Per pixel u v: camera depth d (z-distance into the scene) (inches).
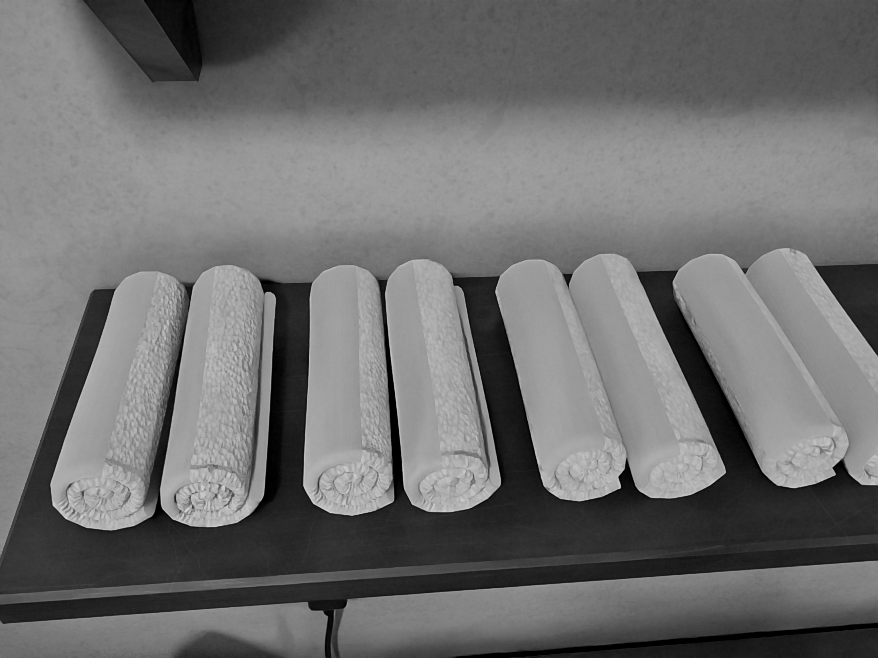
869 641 35.14
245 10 16.18
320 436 14.74
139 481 14.26
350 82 17.40
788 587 34.18
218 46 16.60
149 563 14.45
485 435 16.03
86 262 19.77
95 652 31.96
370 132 18.23
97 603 14.17
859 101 18.98
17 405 22.70
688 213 20.64
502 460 16.52
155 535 14.89
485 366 18.56
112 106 17.22
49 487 15.60
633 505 15.81
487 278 21.02
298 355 18.60
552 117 18.45
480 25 16.87
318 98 17.57
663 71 17.97
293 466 16.20
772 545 15.30
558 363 16.25
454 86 17.71
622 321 17.46
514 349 17.67
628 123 18.75
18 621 14.29
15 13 15.78
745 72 18.19
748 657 34.39
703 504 15.89
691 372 18.67
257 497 14.77
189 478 14.06
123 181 18.42
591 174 19.57
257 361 16.99
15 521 15.01
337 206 19.44
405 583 14.76
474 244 20.60
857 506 16.00
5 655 31.42
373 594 14.90
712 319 18.17
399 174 19.03
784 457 15.60
